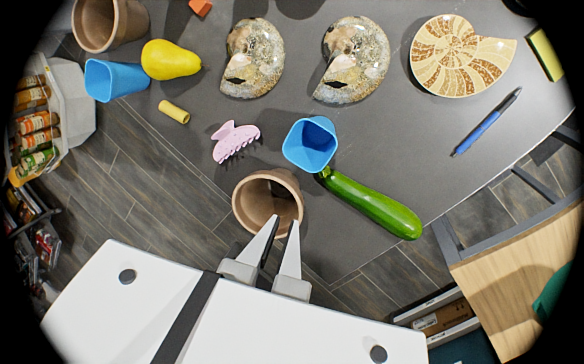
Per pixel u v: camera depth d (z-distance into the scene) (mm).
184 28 404
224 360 72
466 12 303
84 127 1610
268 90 408
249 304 88
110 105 1619
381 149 406
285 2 355
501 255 412
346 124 405
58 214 2322
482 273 435
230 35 381
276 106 421
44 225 2206
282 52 377
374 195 405
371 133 400
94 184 1974
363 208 410
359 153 418
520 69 310
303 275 1781
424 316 1533
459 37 296
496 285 437
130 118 1618
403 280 1593
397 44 342
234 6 373
